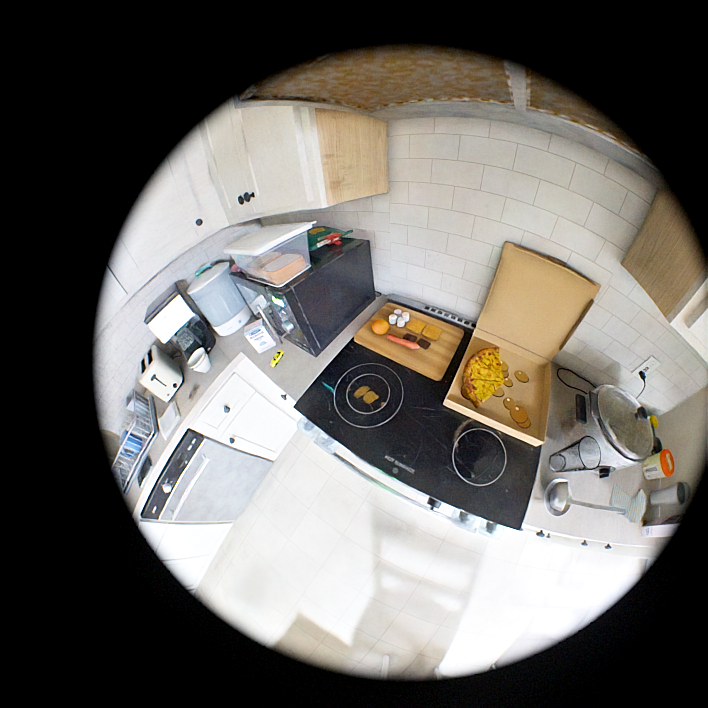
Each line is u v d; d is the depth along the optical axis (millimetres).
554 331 531
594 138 107
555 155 214
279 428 1059
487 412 532
